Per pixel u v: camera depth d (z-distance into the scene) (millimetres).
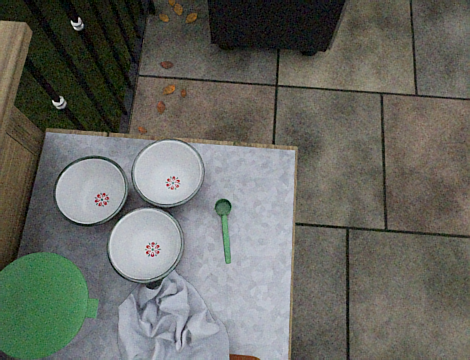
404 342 1473
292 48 1718
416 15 1898
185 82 1774
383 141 1710
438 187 1649
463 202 1632
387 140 1707
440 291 1528
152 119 1719
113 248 649
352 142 1703
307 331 1479
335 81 1787
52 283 581
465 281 1541
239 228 714
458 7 1915
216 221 717
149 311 651
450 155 1692
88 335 659
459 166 1678
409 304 1512
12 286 579
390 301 1514
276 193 734
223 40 1701
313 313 1498
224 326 634
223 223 701
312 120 1730
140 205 724
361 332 1481
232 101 1750
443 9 1910
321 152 1687
